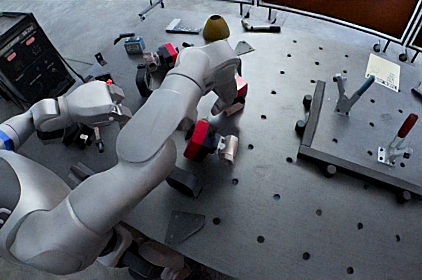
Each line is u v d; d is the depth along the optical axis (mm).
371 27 1775
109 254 536
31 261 199
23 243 204
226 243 457
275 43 818
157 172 260
